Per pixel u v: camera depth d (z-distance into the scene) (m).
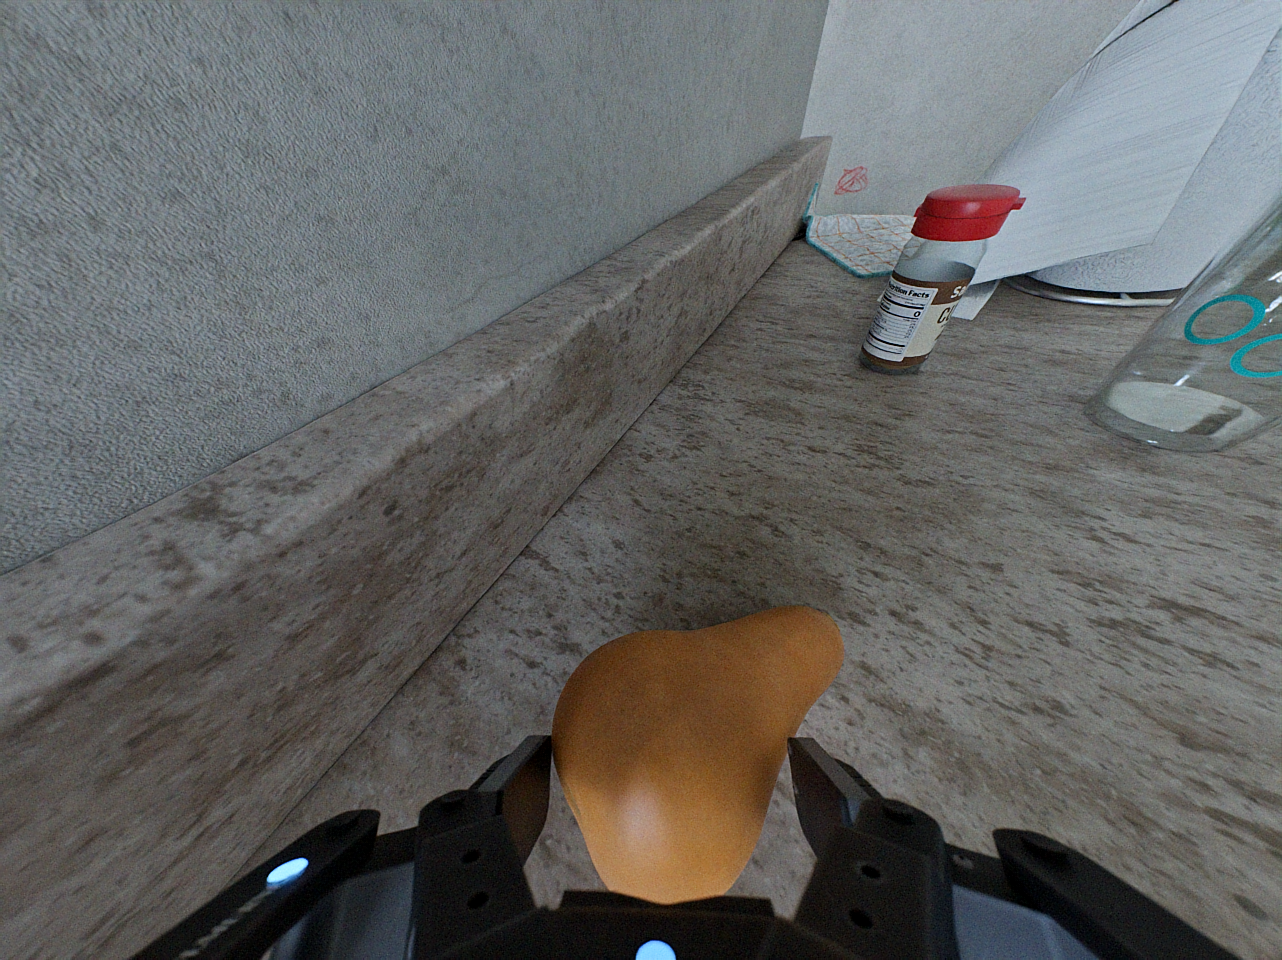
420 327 0.174
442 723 0.161
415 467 0.139
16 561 0.109
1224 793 0.139
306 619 0.124
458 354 0.177
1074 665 0.164
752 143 0.448
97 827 0.102
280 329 0.134
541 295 0.224
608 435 0.260
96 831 0.102
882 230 0.570
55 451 0.107
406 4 0.140
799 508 0.227
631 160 0.267
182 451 0.124
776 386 0.318
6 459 0.103
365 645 0.145
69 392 0.106
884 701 0.157
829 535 0.213
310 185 0.130
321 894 0.067
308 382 0.145
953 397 0.292
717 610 0.187
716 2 0.302
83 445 0.110
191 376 0.121
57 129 0.096
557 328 0.190
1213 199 0.326
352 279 0.147
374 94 0.138
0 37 0.090
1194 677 0.161
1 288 0.096
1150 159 0.322
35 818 0.093
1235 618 0.176
